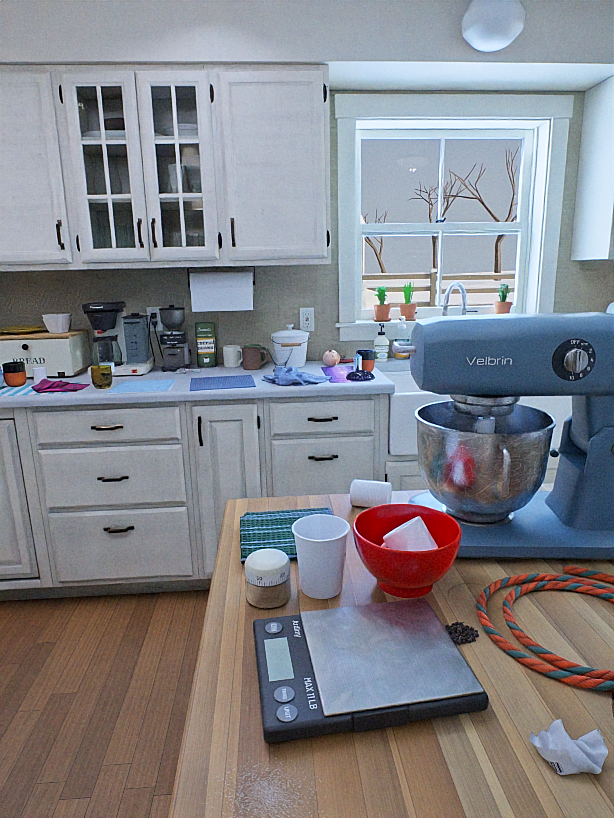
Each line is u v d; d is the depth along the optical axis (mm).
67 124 2049
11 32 1957
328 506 1022
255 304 2581
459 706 521
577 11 2074
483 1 1906
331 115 2403
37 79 2003
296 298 2587
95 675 1841
